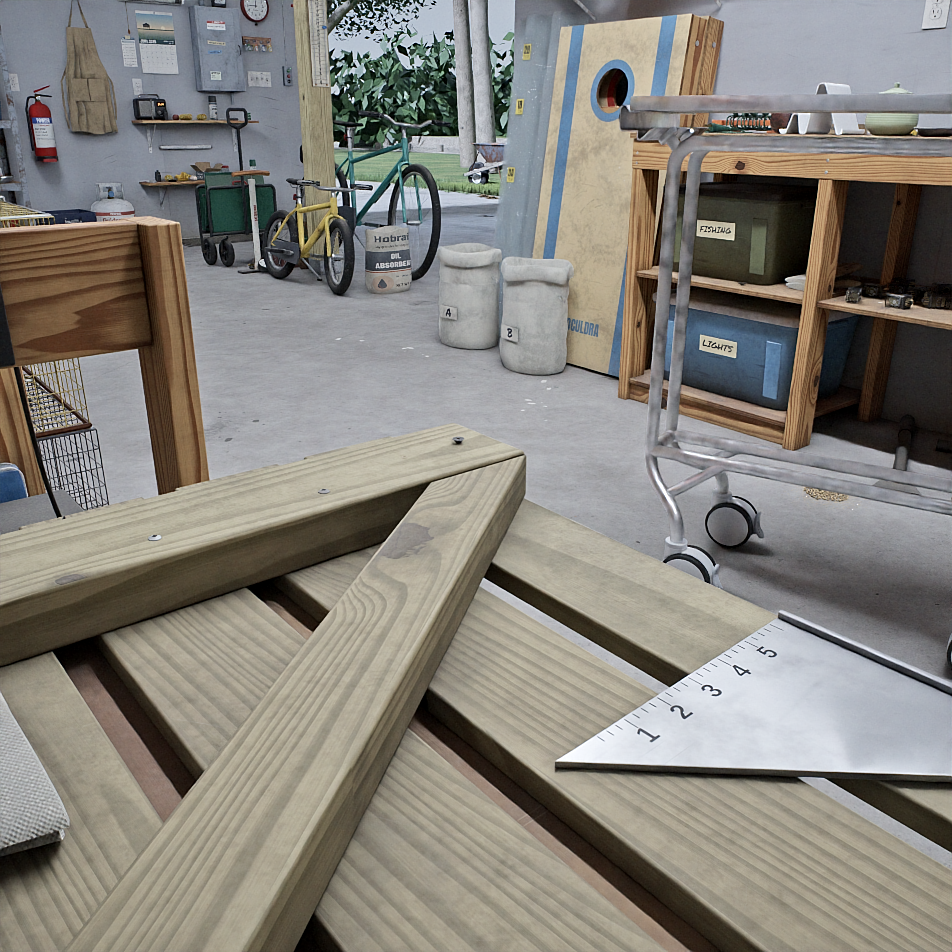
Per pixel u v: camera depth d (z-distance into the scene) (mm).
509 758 403
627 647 493
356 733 358
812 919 317
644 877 347
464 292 3603
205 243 5810
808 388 2513
